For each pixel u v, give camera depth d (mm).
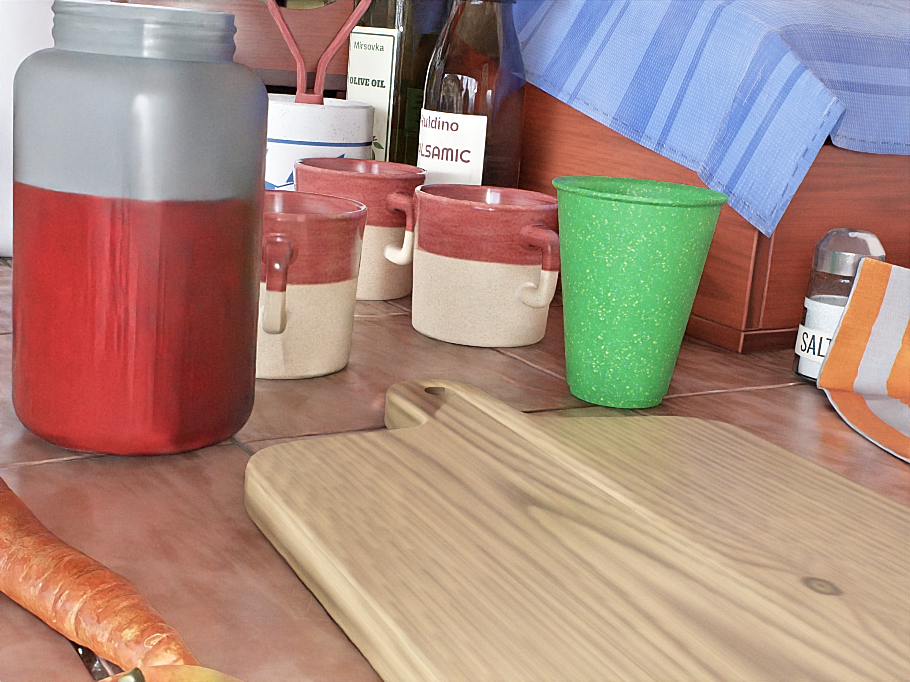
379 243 803
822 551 405
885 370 687
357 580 355
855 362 682
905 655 337
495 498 427
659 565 383
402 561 370
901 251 806
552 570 372
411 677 317
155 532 421
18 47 812
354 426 552
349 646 355
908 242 807
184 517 436
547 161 899
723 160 726
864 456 572
